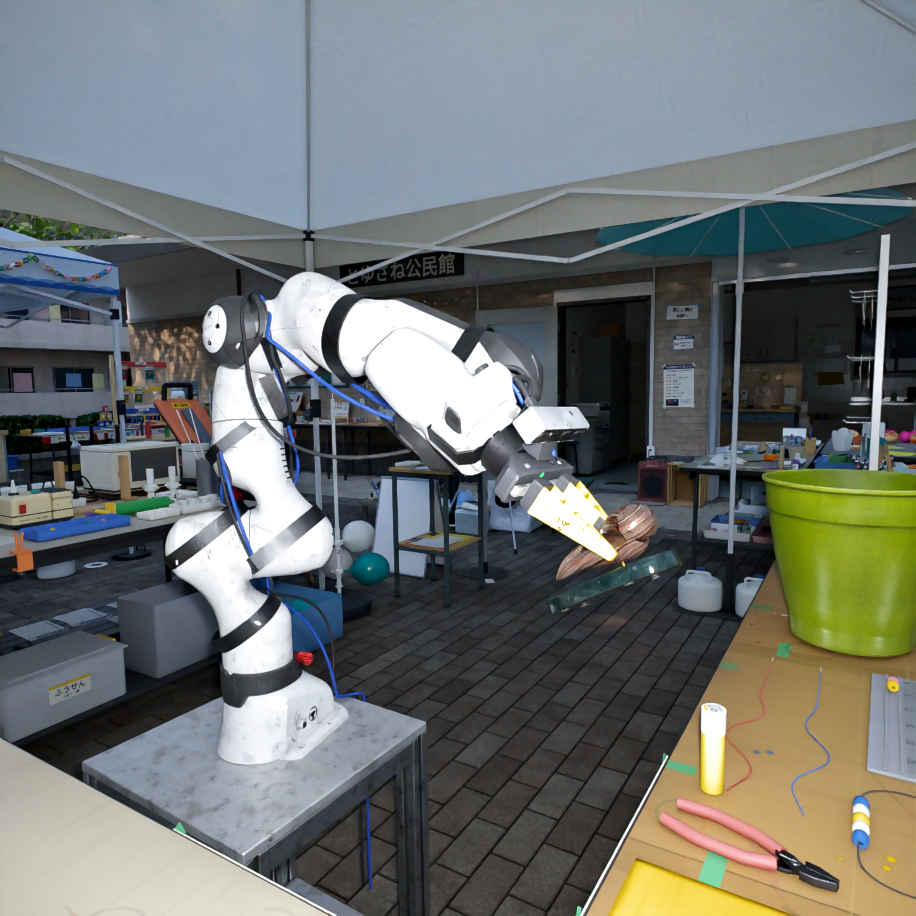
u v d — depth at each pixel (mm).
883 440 3292
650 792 743
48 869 637
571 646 2943
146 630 2400
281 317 937
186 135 2565
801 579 1116
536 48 2177
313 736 1093
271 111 2634
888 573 1032
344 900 1506
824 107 2193
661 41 2077
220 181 2913
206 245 3009
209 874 627
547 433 593
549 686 2556
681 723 2263
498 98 2404
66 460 7932
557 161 2677
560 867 1598
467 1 2074
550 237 7190
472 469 679
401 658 2847
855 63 2026
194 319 10399
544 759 2059
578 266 7058
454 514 5067
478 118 2528
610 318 10400
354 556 4570
